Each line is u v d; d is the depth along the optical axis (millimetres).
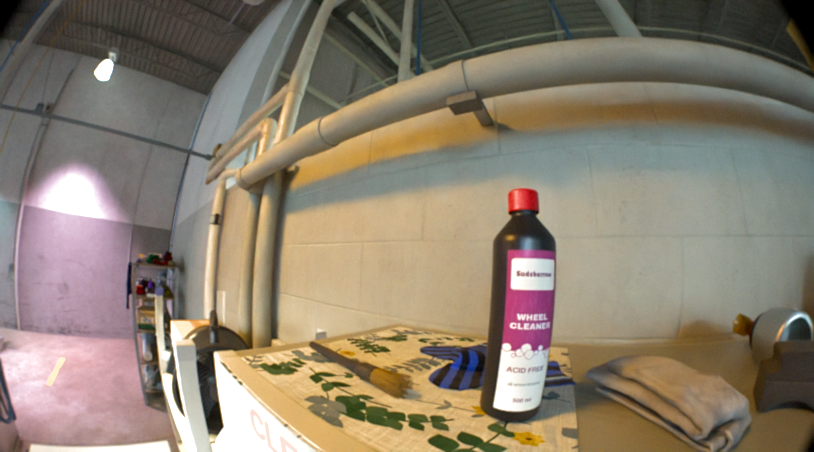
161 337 779
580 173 439
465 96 406
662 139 322
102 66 1513
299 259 930
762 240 151
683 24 1195
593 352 343
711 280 246
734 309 196
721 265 231
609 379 182
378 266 710
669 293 308
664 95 305
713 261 246
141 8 1417
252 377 228
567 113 455
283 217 1039
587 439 129
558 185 466
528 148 508
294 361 302
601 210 410
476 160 579
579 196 439
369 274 725
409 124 705
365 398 226
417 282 635
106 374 1732
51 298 1593
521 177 514
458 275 576
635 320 346
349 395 229
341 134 599
